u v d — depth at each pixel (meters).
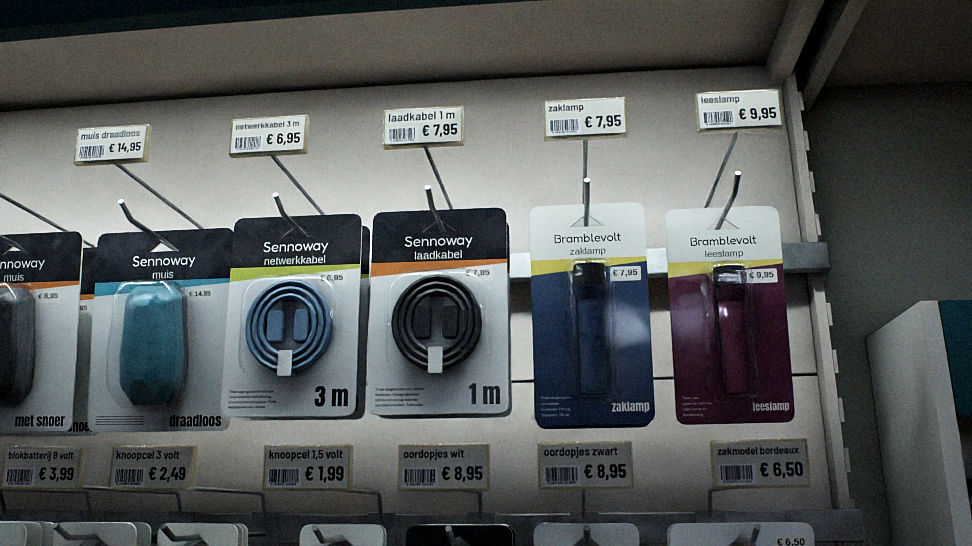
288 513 0.881
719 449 0.572
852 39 0.935
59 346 0.776
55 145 1.053
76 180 1.034
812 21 0.845
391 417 0.732
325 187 0.992
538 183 0.964
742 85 0.974
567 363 0.705
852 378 0.927
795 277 0.898
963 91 1.016
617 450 0.579
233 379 0.723
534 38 0.938
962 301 0.781
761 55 0.969
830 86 1.036
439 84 1.017
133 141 0.698
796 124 0.930
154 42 0.940
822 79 0.955
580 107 0.662
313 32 0.925
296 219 0.755
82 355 0.824
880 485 0.890
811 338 0.877
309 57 0.974
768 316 0.718
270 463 0.603
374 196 0.982
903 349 0.827
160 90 1.043
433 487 0.586
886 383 0.876
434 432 0.890
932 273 0.952
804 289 0.893
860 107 1.024
